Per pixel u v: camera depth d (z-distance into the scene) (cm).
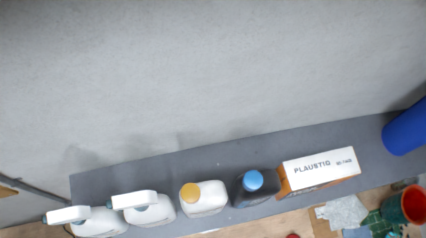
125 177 76.6
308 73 51.4
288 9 33.4
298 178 62.9
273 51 42.5
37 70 33.5
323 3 32.8
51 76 35.7
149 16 30.3
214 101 55.5
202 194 55.9
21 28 26.0
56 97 40.8
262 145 79.4
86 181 76.2
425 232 129.1
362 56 47.8
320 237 127.4
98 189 75.7
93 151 65.5
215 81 48.3
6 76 32.4
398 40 43.5
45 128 48.9
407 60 51.4
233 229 128.6
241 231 128.4
